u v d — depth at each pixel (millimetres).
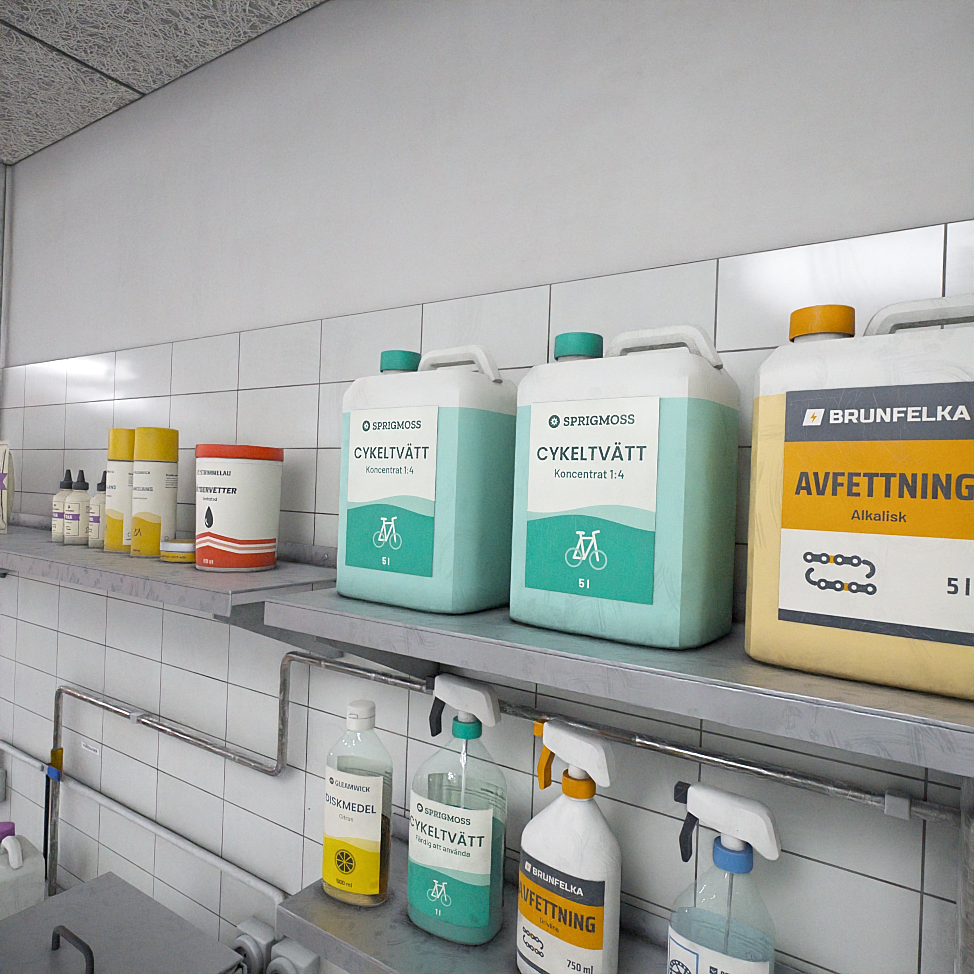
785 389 510
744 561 694
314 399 1050
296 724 1059
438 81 937
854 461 480
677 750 692
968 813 501
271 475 958
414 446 693
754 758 686
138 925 966
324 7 1066
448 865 726
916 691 459
